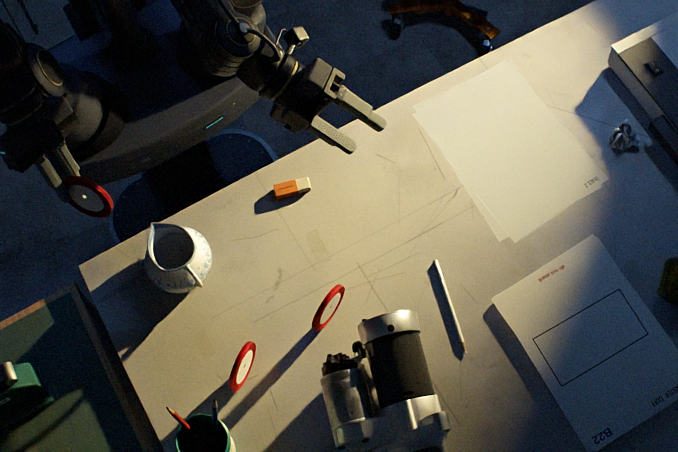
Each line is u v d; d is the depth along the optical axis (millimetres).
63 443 1426
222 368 1448
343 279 1500
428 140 1599
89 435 1430
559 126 1594
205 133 1622
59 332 1507
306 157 1597
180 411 1421
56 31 2578
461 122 1607
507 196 1543
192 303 1496
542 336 1425
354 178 1575
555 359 1408
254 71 1201
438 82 1647
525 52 1666
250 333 1470
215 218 1558
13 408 1442
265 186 1578
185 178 2269
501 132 1594
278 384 1432
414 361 1339
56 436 1431
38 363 1477
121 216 2320
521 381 1412
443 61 2760
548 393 1401
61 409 1451
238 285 1505
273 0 2894
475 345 1441
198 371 1447
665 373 1386
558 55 1660
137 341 1473
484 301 1471
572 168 1558
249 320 1479
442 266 1500
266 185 1579
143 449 1418
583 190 1540
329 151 1600
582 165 1560
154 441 1507
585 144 1580
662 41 1592
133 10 1553
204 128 1604
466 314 1463
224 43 1161
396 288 1489
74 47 1651
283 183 1564
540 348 1417
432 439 1302
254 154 2373
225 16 1172
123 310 1497
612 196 1535
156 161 1608
